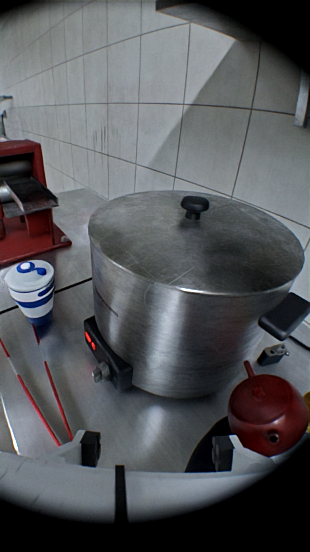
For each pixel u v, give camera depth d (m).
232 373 0.321
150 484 0.085
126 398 0.363
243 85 0.447
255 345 0.303
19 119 2.088
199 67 0.515
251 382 0.274
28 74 1.544
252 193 0.515
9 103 2.272
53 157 1.578
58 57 1.094
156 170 0.765
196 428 0.322
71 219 0.920
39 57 1.295
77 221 0.905
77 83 1.018
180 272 0.238
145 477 0.090
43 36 1.165
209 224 0.315
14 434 0.313
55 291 0.579
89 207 1.022
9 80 2.039
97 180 1.135
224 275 0.233
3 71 2.157
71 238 0.794
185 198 0.322
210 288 0.220
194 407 0.348
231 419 0.251
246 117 0.468
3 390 0.369
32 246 0.724
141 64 0.665
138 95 0.723
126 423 0.331
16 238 0.766
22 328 0.479
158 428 0.324
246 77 0.434
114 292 0.284
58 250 0.730
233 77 0.457
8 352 0.431
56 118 1.341
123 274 0.256
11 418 0.332
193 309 0.233
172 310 0.242
